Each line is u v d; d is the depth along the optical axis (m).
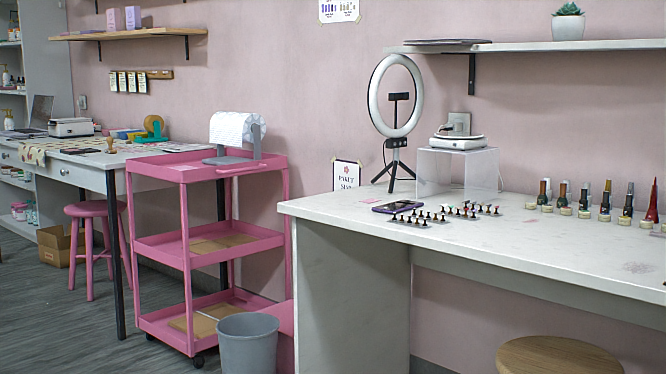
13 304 3.116
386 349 2.214
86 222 3.124
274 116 2.705
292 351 2.279
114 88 3.624
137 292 2.639
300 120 2.592
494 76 1.944
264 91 2.729
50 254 3.703
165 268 3.547
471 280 2.107
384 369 2.221
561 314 1.895
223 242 2.694
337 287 1.992
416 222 1.546
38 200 4.025
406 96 1.977
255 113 2.793
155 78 3.346
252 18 2.719
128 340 2.702
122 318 2.691
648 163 1.663
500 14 1.902
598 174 1.760
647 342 1.728
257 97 2.768
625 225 1.539
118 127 3.712
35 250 4.025
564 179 1.831
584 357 1.542
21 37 3.834
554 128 1.831
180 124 3.235
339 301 2.008
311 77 2.512
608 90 1.709
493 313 2.064
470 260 2.050
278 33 2.615
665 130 1.623
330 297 1.975
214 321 2.668
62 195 4.130
